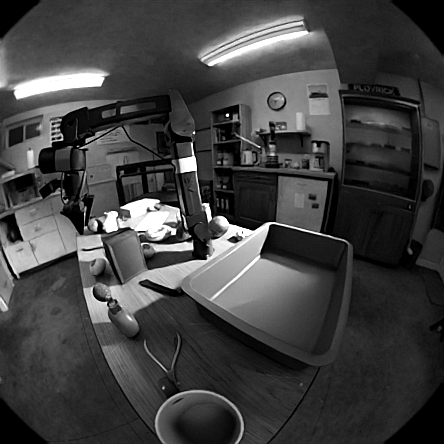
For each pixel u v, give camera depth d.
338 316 0.173
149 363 0.189
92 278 0.380
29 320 0.656
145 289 0.360
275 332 0.239
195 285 0.293
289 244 0.480
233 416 0.098
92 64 0.923
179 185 0.401
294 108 1.757
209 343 0.233
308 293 0.314
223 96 2.425
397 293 0.825
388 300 0.811
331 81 1.265
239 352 0.213
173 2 0.440
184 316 0.290
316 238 0.419
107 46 0.748
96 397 0.380
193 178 0.401
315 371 0.154
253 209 2.090
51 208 1.404
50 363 0.435
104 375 0.537
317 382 0.491
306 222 1.607
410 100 0.514
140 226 0.722
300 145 1.897
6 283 0.732
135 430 0.268
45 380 0.293
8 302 0.671
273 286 0.351
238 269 0.398
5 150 0.913
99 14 0.318
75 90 1.269
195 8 0.539
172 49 1.092
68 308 0.953
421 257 0.962
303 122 1.603
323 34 0.629
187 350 0.219
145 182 1.947
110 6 0.288
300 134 1.805
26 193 1.281
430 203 0.805
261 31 0.805
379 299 0.866
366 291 1.000
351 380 0.410
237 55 1.283
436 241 0.764
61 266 1.503
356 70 0.806
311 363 0.121
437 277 0.644
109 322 0.256
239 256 0.394
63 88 1.019
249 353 0.210
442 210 0.657
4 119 0.702
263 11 0.545
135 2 0.343
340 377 0.461
